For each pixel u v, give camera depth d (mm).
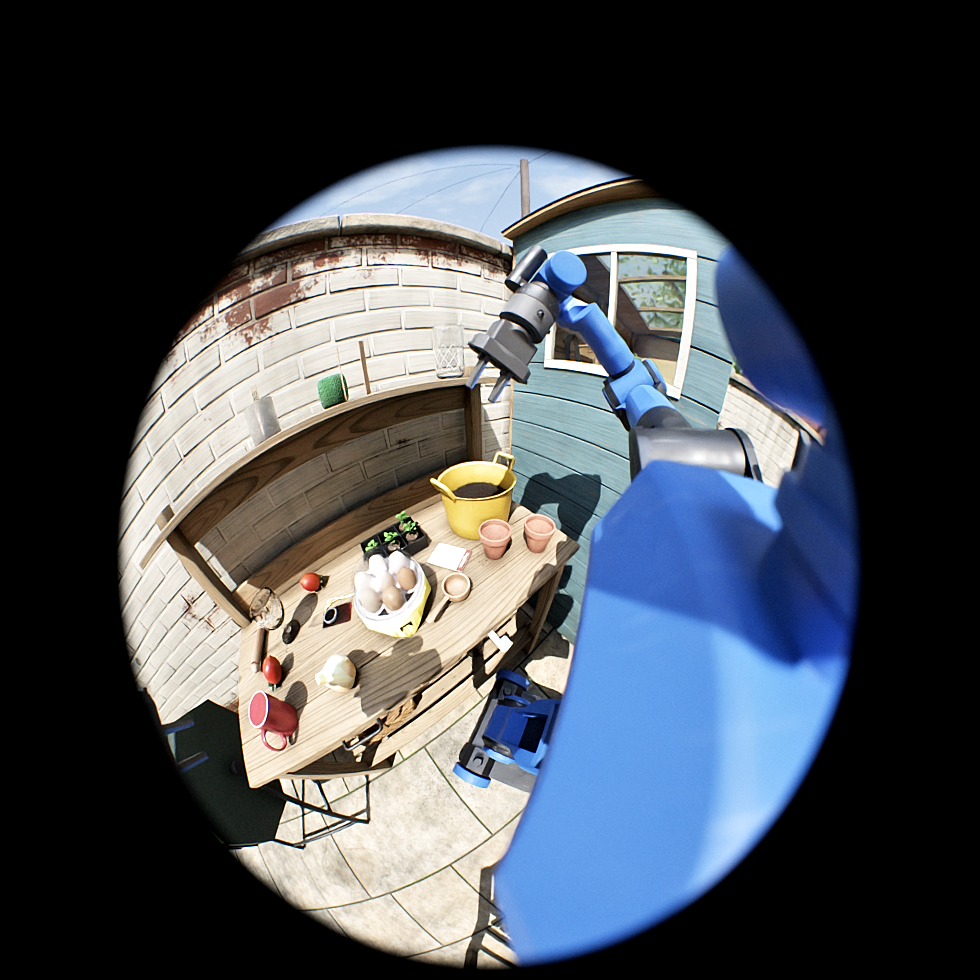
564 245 240
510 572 582
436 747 881
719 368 199
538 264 156
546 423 745
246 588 383
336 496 579
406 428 634
